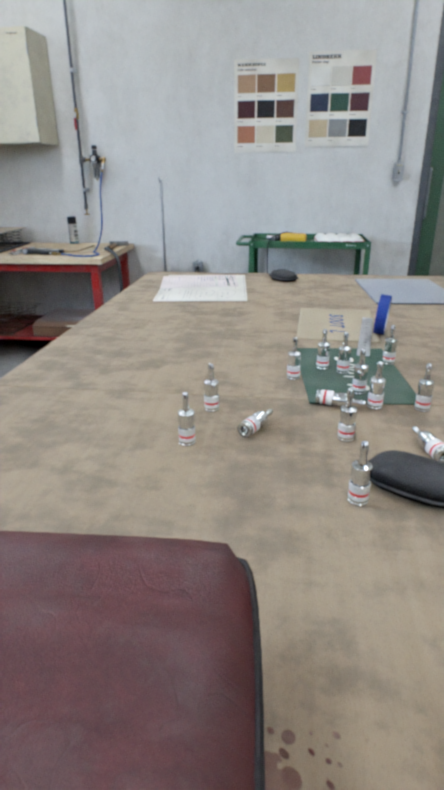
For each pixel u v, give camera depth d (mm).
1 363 3570
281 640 444
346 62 3181
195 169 3558
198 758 245
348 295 1648
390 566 525
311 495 641
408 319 1381
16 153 3672
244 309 1495
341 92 3250
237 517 602
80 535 398
